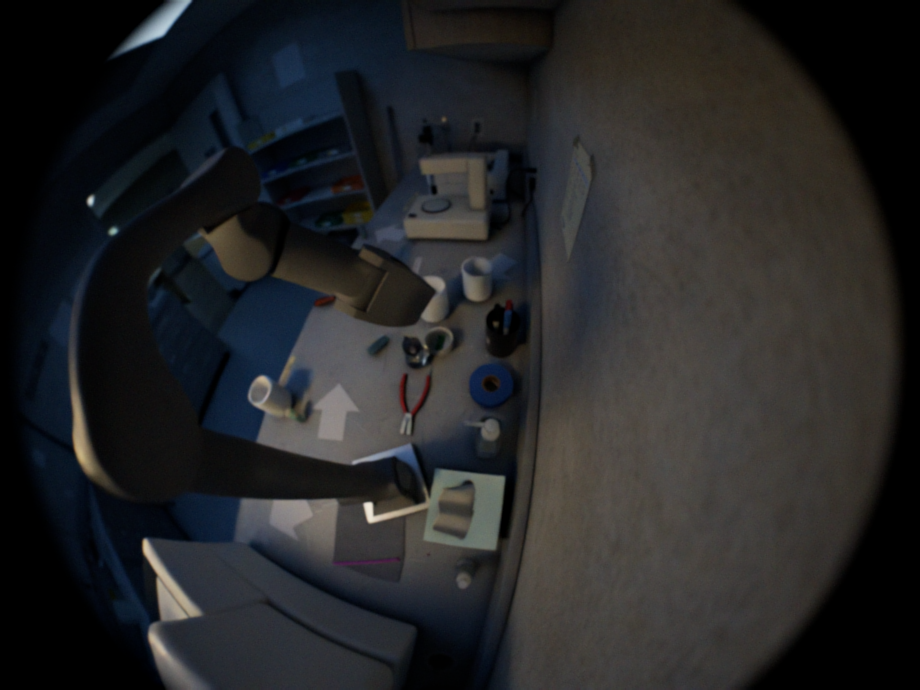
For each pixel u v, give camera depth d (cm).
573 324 27.6
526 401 44.4
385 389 56.5
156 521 72.5
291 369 61.2
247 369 171.3
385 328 65.1
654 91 6.6
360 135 107.1
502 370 54.0
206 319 214.5
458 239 81.8
